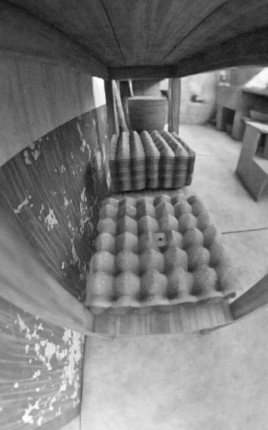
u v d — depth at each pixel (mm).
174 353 379
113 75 618
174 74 604
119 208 429
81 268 509
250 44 136
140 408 236
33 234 272
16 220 226
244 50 157
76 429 153
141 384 304
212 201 953
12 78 167
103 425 180
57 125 361
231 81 2336
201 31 172
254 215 833
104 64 494
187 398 249
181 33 197
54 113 337
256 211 858
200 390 264
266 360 280
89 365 351
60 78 332
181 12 115
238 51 172
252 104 1610
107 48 297
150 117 1014
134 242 343
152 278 261
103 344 413
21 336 173
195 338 410
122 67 592
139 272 312
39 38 108
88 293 263
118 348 403
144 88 1511
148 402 252
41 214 305
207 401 227
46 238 318
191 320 266
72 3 79
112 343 416
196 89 2610
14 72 166
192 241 333
